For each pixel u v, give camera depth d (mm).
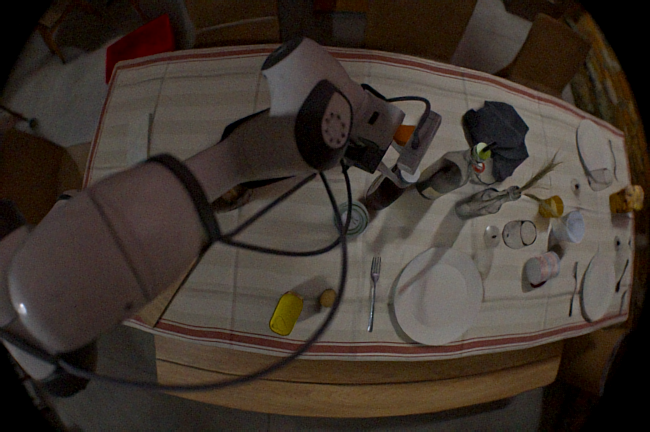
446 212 804
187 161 340
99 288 160
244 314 776
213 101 844
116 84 859
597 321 749
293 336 768
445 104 841
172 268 212
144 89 854
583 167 822
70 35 1765
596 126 821
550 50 963
